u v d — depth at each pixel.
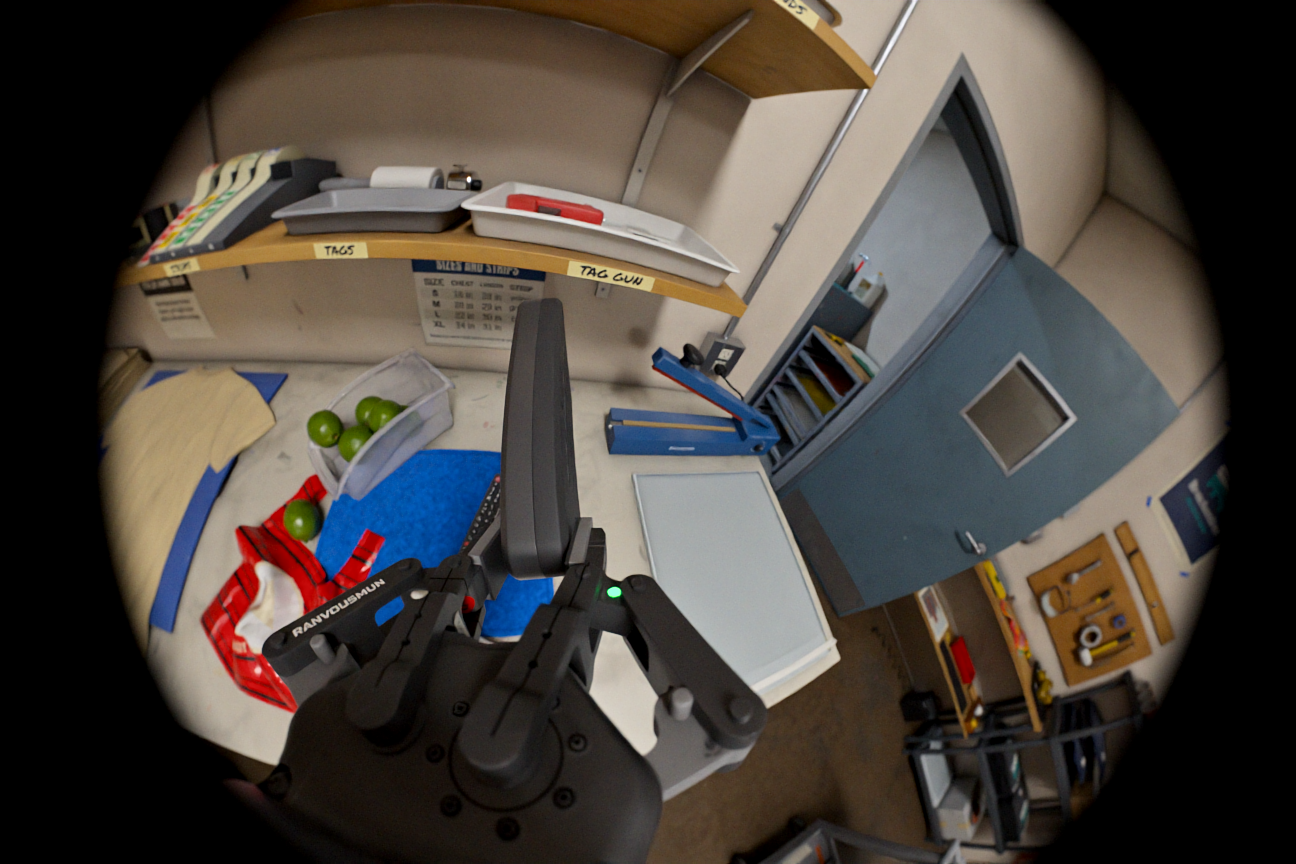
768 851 0.468
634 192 0.411
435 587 0.066
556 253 0.252
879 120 0.321
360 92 0.136
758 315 0.699
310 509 0.249
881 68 0.224
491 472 0.476
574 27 0.183
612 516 0.521
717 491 0.634
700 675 0.051
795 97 0.302
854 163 0.403
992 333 0.746
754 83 0.246
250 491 0.214
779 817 0.600
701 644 0.060
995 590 0.815
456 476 0.442
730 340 0.716
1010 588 0.858
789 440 2.520
